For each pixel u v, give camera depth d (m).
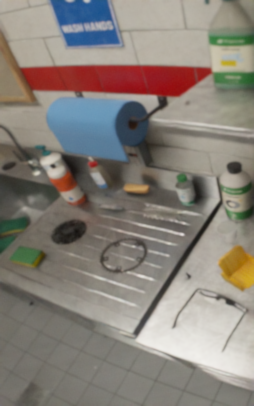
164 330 0.750
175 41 0.651
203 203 1.091
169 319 0.772
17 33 0.725
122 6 0.600
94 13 0.626
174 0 0.565
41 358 1.470
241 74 0.578
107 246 0.961
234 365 0.685
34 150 1.207
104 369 1.444
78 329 1.604
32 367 1.429
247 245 0.941
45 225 1.036
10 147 1.250
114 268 0.902
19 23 0.694
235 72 0.575
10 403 1.273
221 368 0.680
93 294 0.838
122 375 1.425
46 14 0.654
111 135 0.736
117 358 1.490
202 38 0.629
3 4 0.646
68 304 0.811
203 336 0.738
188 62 0.691
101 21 0.642
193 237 0.979
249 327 0.754
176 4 0.572
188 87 0.754
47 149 1.195
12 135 1.084
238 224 1.004
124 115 0.732
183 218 1.044
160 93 0.794
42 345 1.525
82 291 0.845
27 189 1.314
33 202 1.414
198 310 0.790
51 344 1.532
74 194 1.062
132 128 0.790
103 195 1.140
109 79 0.798
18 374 1.393
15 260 0.892
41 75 0.848
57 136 0.810
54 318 1.649
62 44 0.729
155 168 1.063
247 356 0.700
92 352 1.509
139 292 0.843
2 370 1.401
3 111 1.061
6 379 1.367
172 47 0.666
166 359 1.491
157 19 0.612
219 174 1.014
